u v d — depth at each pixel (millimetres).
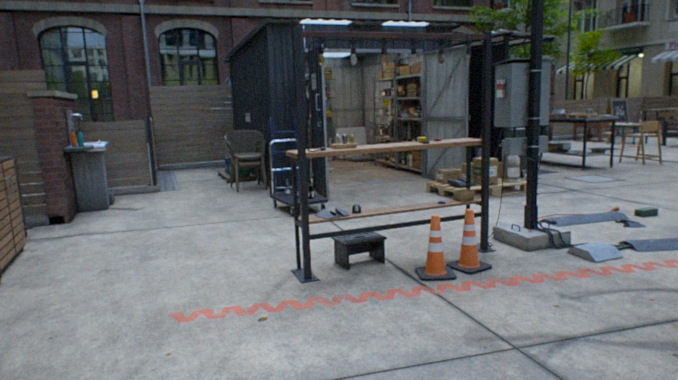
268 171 7893
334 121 11528
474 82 8170
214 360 2578
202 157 10907
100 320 3125
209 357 2611
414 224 3983
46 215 5873
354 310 3134
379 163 10537
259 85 7975
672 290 3264
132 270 4080
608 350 2533
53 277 3978
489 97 4038
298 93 3467
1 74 5450
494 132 7815
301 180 3571
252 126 8801
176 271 4014
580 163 9408
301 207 3617
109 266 4207
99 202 6580
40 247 4887
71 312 3267
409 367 2441
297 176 7236
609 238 4484
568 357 2479
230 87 10896
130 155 7702
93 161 6480
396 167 9380
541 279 3543
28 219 5743
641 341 2612
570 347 2577
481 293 3331
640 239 4418
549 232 4256
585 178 7700
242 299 3380
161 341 2811
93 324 3069
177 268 4088
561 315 2954
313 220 3736
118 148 7628
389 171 9281
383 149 3822
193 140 10785
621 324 2811
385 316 3030
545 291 3325
